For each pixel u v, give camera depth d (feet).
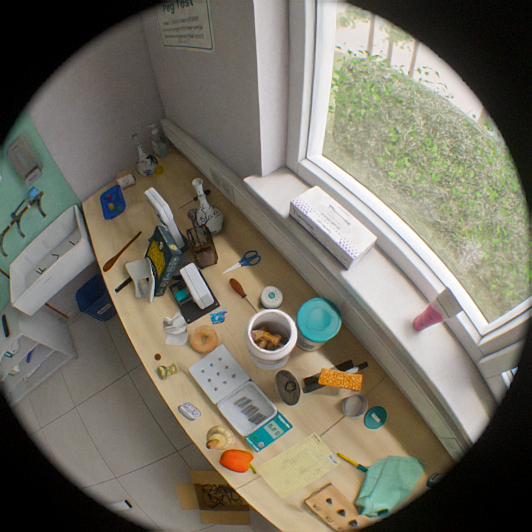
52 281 3.048
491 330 1.196
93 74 2.150
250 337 1.782
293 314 2.621
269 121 1.825
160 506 3.212
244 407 2.179
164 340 2.540
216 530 2.943
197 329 2.502
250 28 1.071
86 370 4.727
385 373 2.252
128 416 4.281
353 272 1.829
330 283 2.095
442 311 1.308
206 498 3.395
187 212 3.314
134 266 2.779
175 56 2.015
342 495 1.589
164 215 2.433
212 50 1.517
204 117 2.500
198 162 3.159
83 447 3.760
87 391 4.484
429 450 1.715
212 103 2.156
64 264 3.053
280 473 1.848
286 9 0.968
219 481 3.320
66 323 5.278
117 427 4.134
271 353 1.729
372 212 1.881
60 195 3.169
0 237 2.376
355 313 1.992
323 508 1.530
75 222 3.661
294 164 2.248
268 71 1.411
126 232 3.231
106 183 3.808
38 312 4.081
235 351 2.470
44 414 4.015
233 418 2.129
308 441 2.000
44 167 2.599
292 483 1.780
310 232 1.968
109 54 2.044
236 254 2.978
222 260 2.950
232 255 2.974
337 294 2.092
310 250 2.017
